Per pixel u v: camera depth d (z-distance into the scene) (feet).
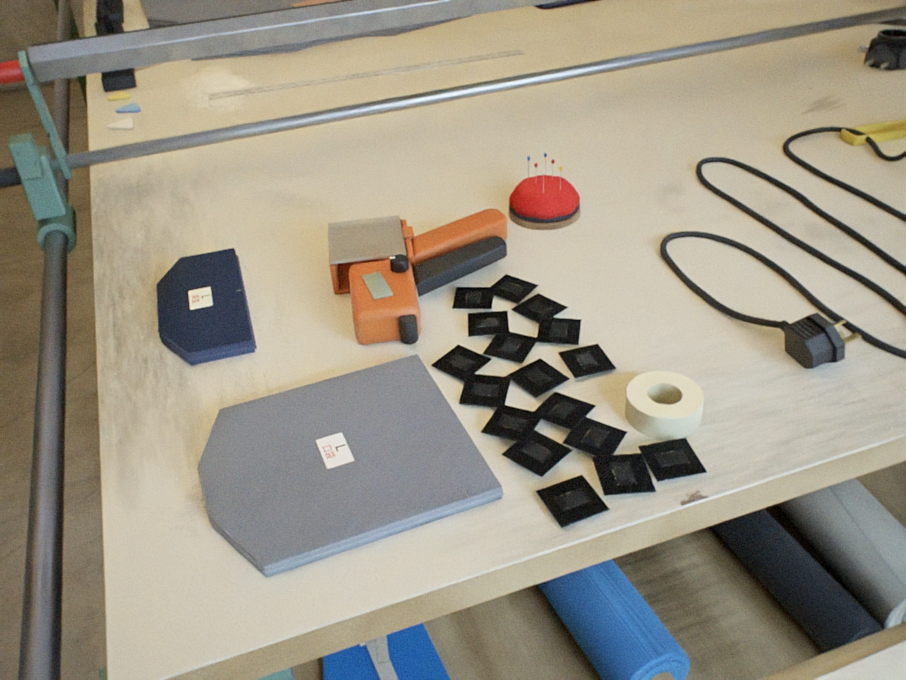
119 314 2.764
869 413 2.187
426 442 2.133
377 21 3.391
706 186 3.252
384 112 3.743
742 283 2.711
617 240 2.977
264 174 3.590
